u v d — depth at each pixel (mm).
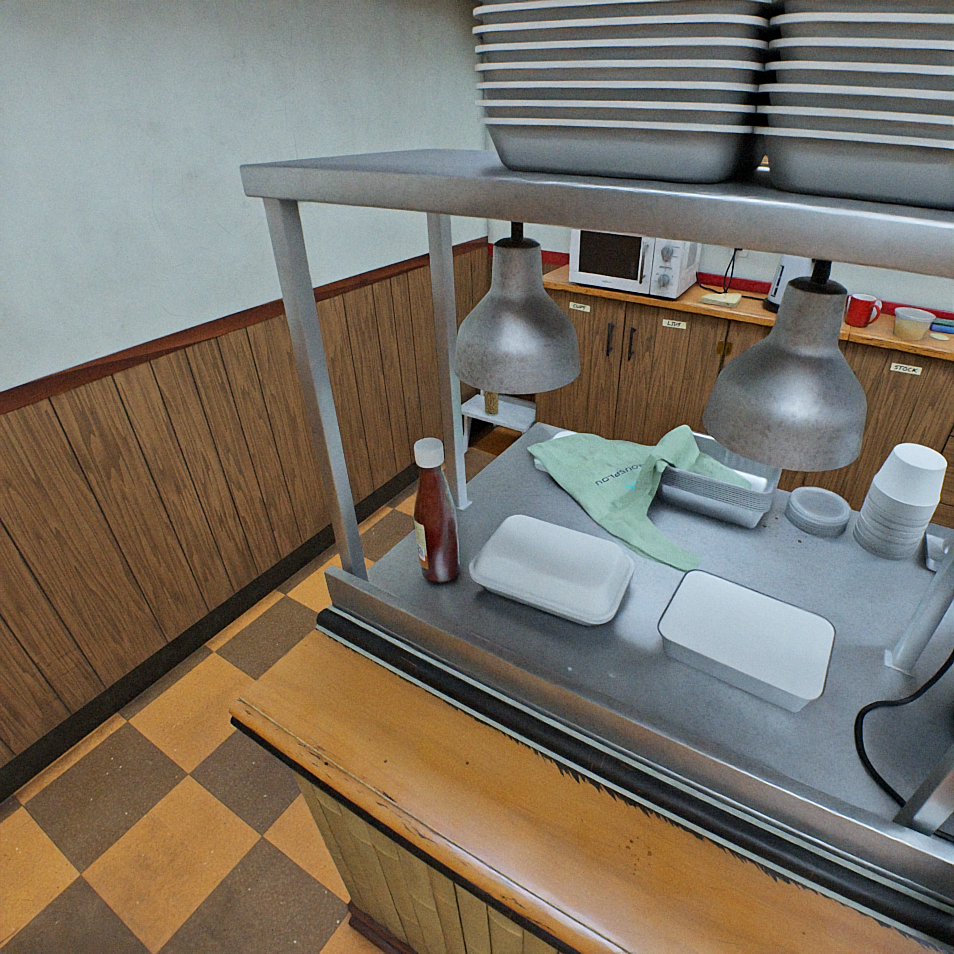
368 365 2200
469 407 2810
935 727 661
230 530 1826
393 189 456
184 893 1221
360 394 2204
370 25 1759
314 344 636
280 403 1873
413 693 738
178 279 1461
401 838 604
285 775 1475
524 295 611
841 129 331
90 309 1292
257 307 1694
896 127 316
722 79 353
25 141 1088
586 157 422
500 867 561
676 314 2085
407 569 899
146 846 1302
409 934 1029
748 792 572
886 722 669
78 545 1406
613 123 388
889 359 1793
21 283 1155
